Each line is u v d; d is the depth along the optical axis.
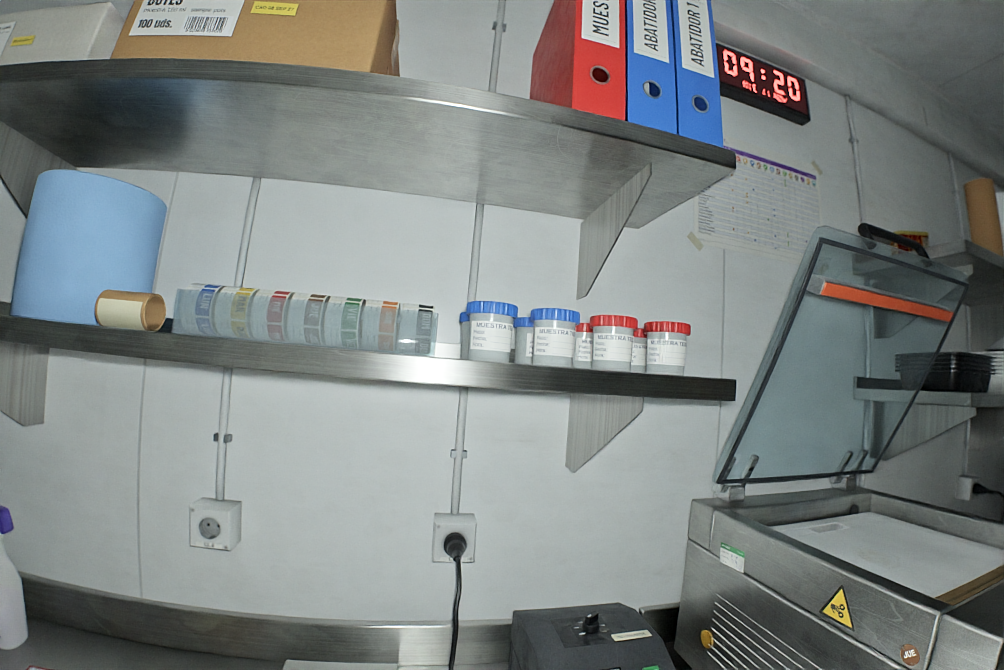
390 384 0.742
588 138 0.526
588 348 0.650
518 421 0.788
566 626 0.588
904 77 1.183
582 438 0.729
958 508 1.094
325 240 0.733
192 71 0.407
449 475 0.753
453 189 0.721
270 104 0.471
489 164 0.620
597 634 0.569
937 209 1.152
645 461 0.839
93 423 0.616
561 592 0.782
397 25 0.593
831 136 1.042
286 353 0.416
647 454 0.841
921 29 0.994
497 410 0.781
